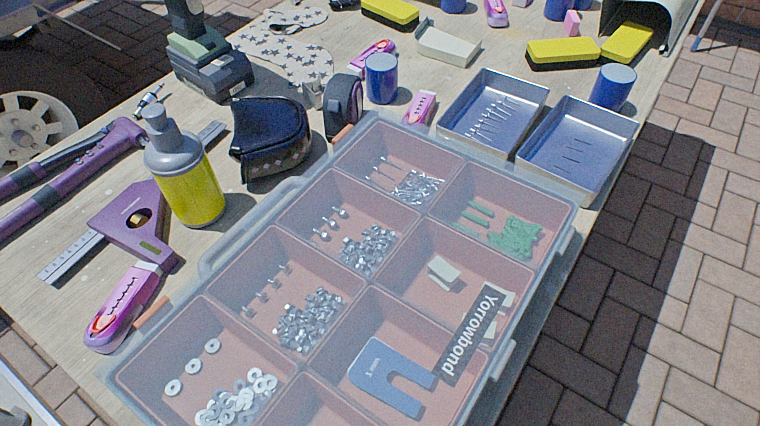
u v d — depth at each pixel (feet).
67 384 4.413
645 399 4.204
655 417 4.120
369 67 2.236
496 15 2.754
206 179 1.756
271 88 2.479
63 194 1.991
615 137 2.159
